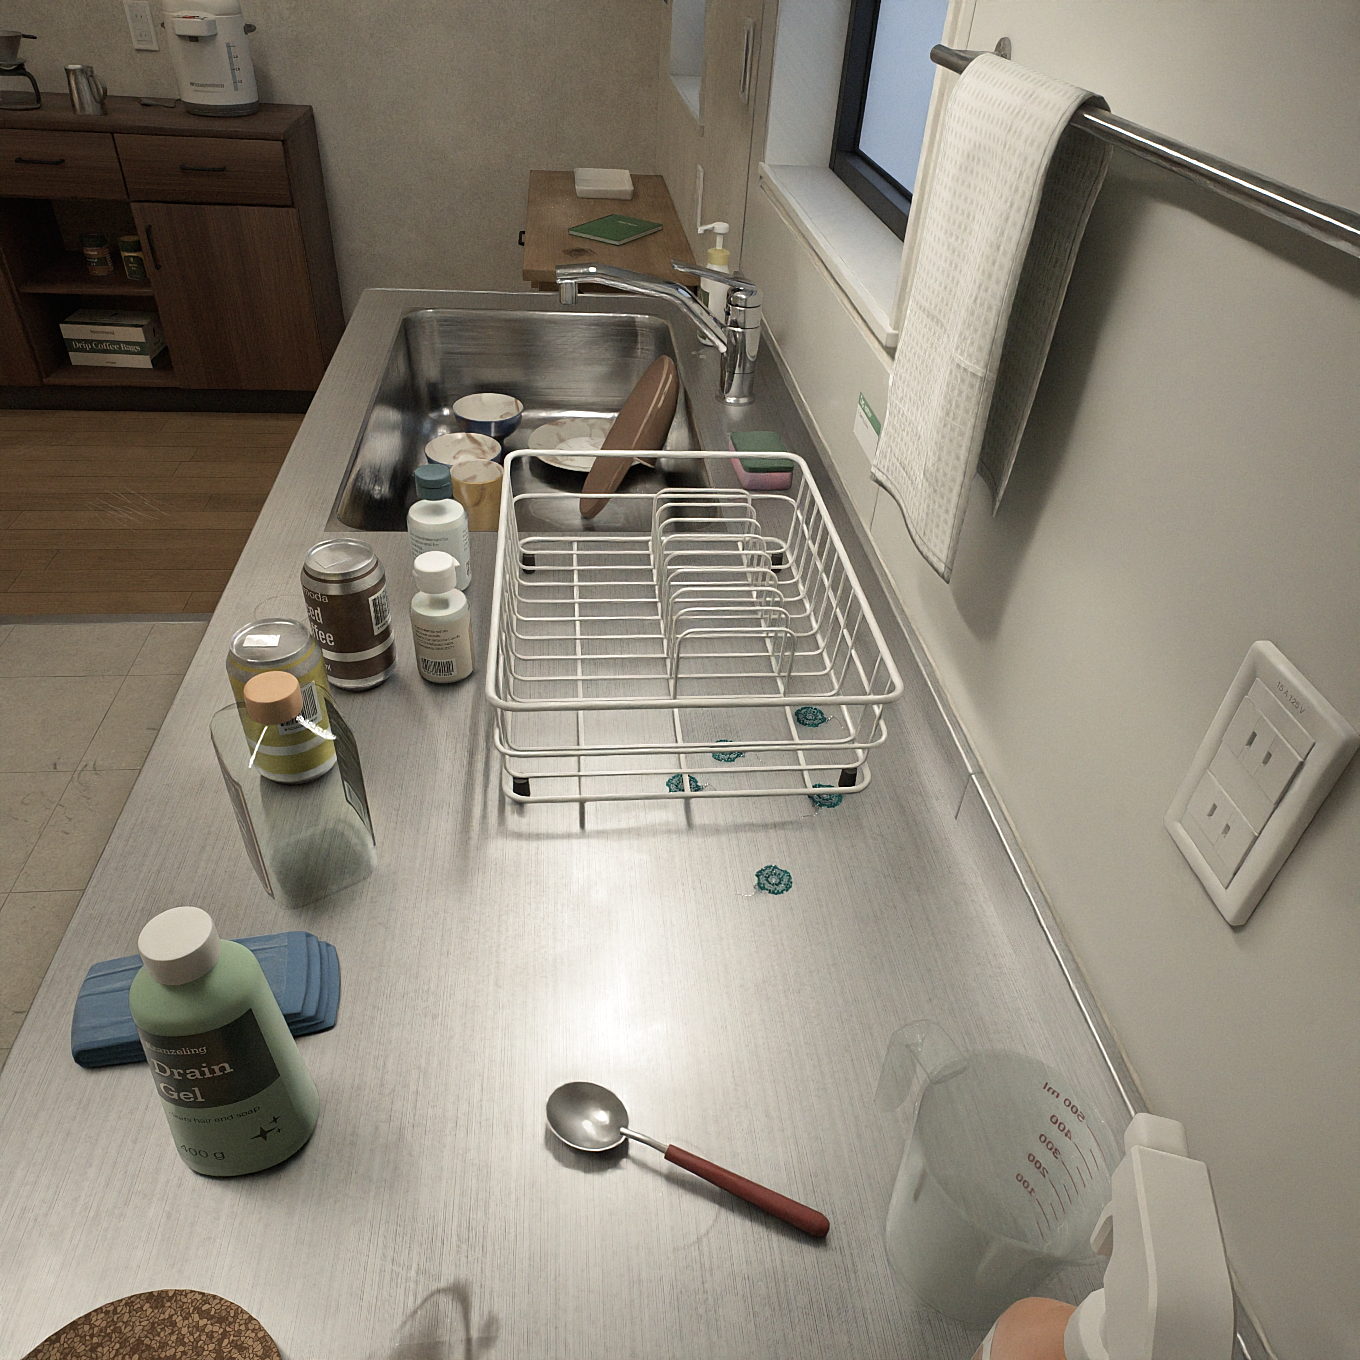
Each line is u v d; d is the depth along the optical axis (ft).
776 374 4.620
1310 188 1.383
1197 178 1.383
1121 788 1.881
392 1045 1.986
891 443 2.565
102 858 2.311
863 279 3.537
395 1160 1.808
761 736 2.790
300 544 3.435
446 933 2.204
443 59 9.907
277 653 2.321
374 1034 2.002
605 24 9.866
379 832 2.425
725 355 4.495
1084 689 2.009
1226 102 1.553
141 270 9.957
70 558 8.283
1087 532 1.987
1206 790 1.590
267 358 10.156
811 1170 1.840
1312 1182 1.412
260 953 2.053
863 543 3.349
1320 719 1.353
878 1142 1.890
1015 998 2.161
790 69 4.747
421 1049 1.983
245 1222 1.711
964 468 2.140
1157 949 1.774
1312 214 1.173
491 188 10.673
